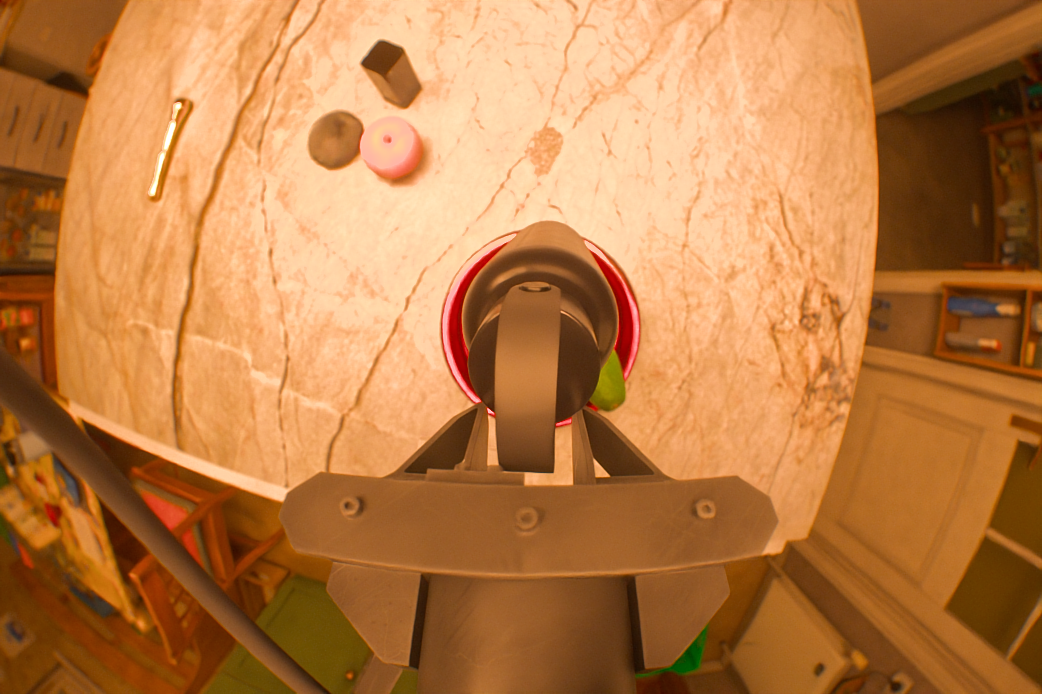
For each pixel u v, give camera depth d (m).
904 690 0.590
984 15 0.424
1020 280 0.571
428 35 0.451
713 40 0.462
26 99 0.572
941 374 0.893
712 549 0.068
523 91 0.469
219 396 0.509
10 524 0.608
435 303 0.504
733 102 0.477
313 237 0.486
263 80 0.445
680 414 0.536
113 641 0.819
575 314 0.134
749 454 0.550
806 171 0.494
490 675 0.063
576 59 0.464
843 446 1.425
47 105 0.720
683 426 0.539
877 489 1.167
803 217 0.504
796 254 0.511
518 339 0.103
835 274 0.517
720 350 0.526
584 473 0.115
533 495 0.080
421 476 0.118
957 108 1.301
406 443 0.528
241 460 0.525
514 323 0.106
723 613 1.640
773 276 0.514
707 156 0.488
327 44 0.443
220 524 1.051
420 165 0.479
